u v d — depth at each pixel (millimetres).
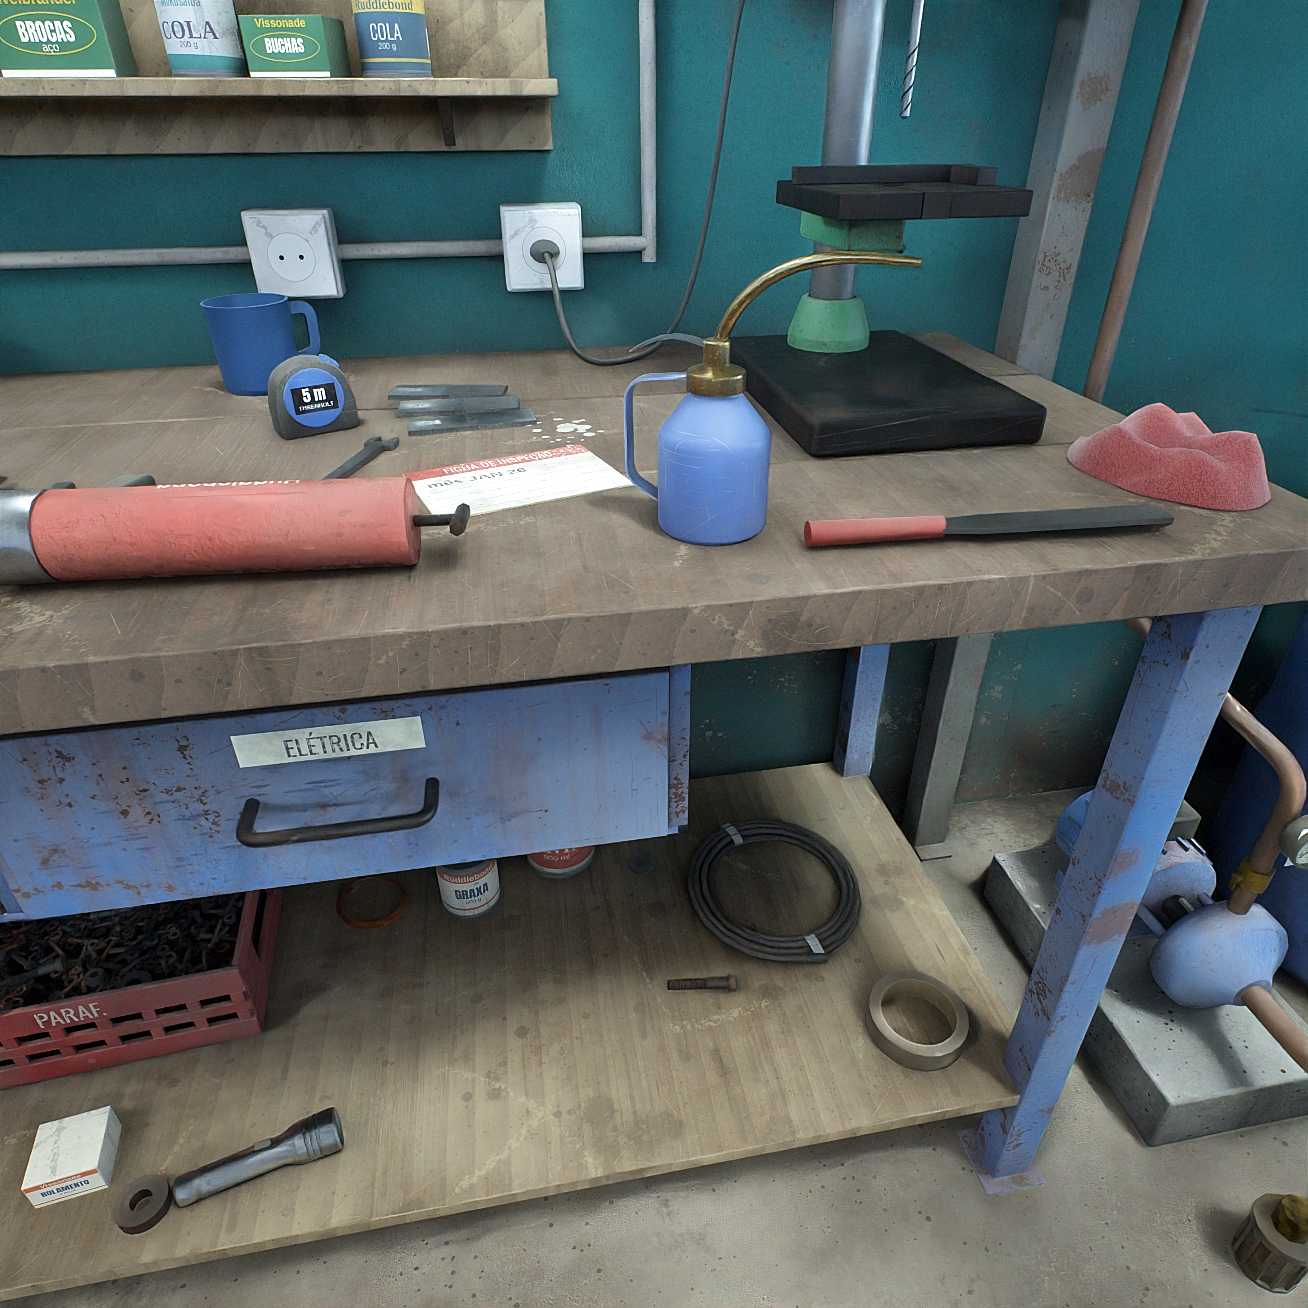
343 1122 980
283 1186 922
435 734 588
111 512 521
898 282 1146
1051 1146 1131
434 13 898
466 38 914
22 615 517
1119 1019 1177
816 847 1323
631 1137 965
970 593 561
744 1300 986
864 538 585
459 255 1017
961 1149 1128
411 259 1028
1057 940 900
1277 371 1319
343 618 513
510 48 925
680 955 1173
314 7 878
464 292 1057
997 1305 981
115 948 1101
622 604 526
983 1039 1065
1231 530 616
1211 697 709
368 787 601
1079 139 999
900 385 817
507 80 846
